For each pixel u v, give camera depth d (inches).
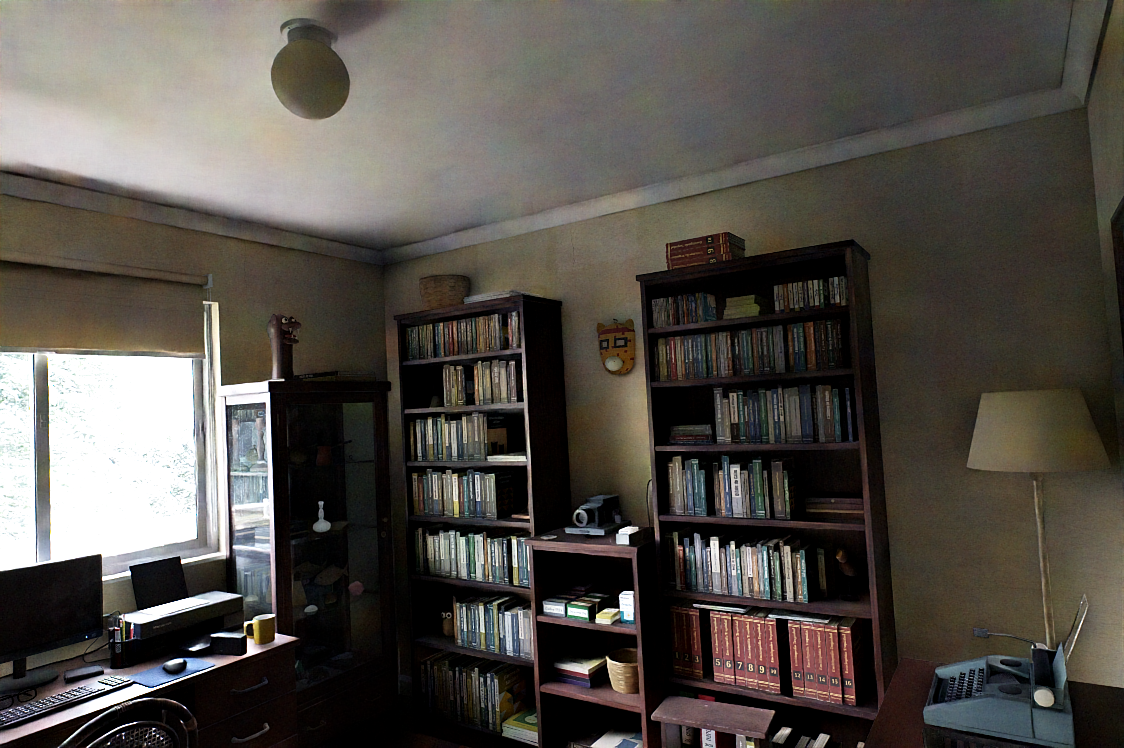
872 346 104.33
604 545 111.27
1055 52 82.44
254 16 66.65
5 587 94.64
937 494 101.14
